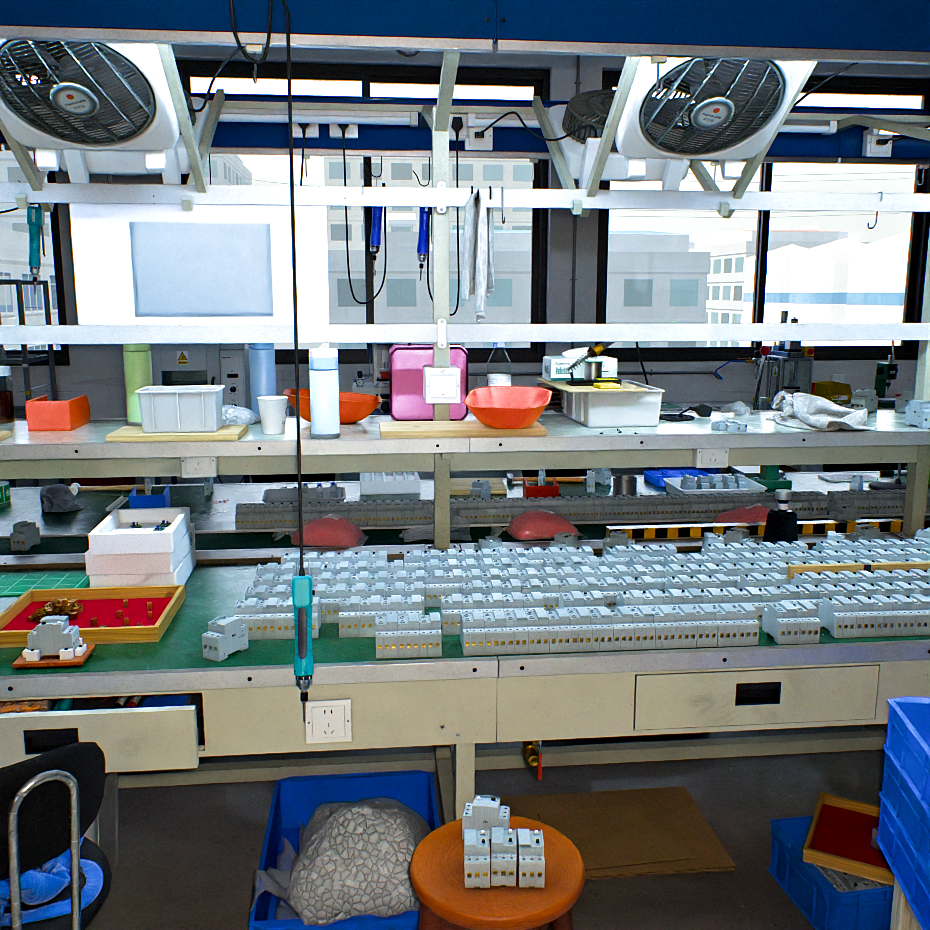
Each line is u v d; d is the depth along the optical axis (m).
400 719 1.757
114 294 2.223
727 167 2.162
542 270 5.743
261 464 2.341
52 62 1.768
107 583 2.070
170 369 5.055
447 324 2.314
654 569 2.090
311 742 1.739
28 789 1.209
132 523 2.232
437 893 1.484
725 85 1.914
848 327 2.420
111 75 1.881
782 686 1.824
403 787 2.495
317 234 2.246
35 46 1.747
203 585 2.180
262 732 1.733
